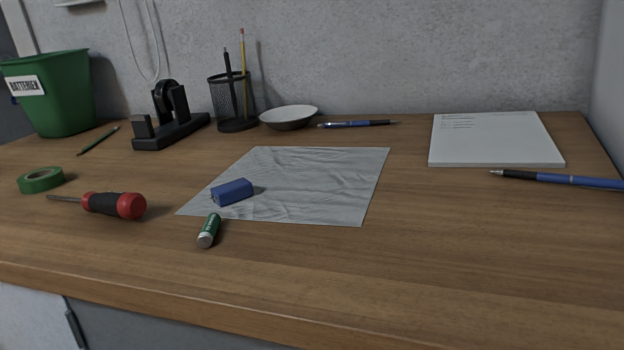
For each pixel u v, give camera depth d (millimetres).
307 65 796
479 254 355
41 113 896
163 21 878
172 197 548
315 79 801
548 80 655
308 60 791
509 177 477
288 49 798
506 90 683
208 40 855
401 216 429
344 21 738
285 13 773
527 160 498
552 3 615
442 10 673
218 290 356
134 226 486
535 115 640
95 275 402
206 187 562
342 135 691
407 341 282
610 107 535
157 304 373
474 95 704
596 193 421
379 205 456
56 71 865
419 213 430
